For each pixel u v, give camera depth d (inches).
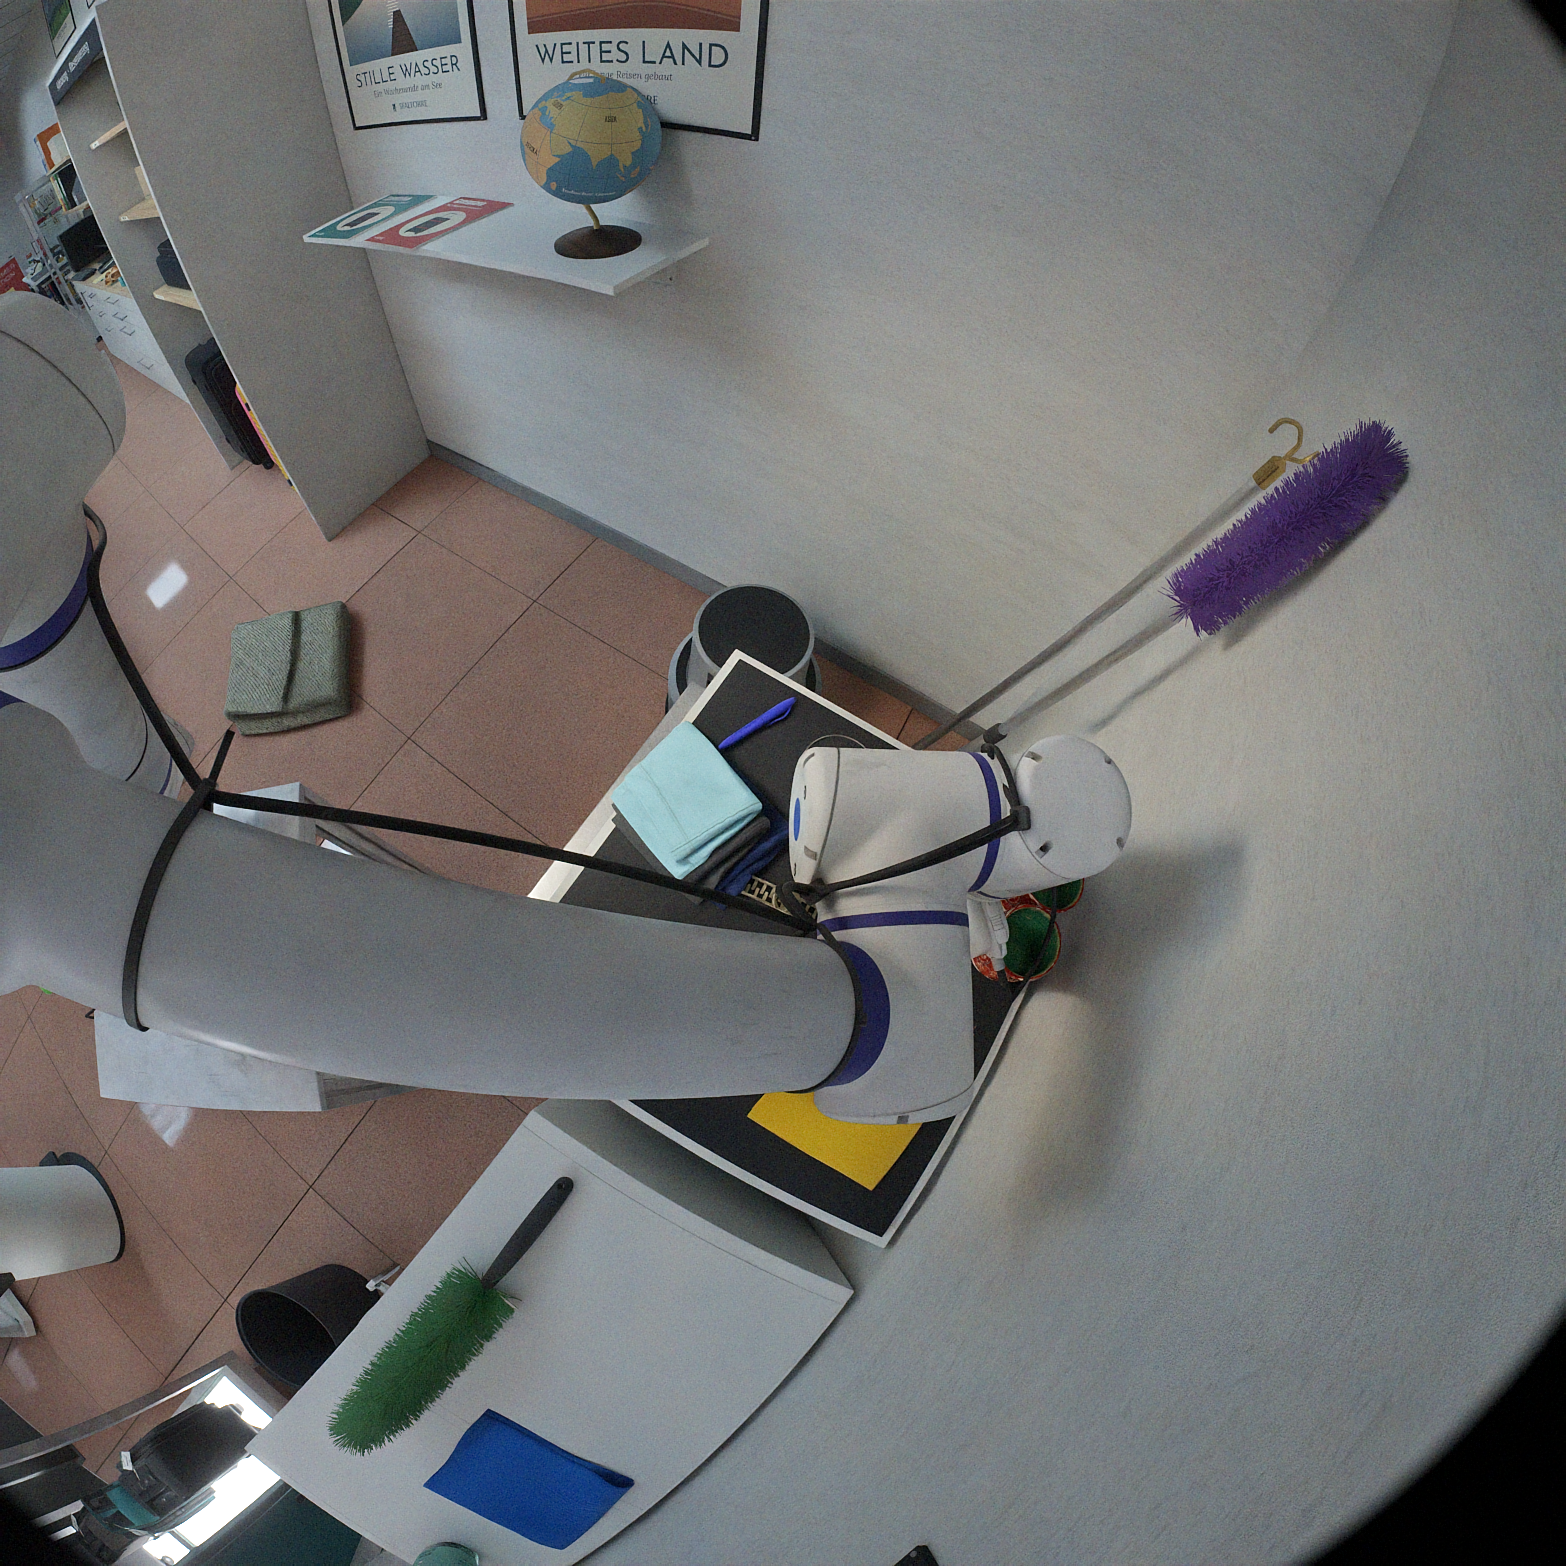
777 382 48.94
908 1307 15.09
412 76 36.87
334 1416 12.06
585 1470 12.26
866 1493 7.33
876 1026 11.16
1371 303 14.52
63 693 10.32
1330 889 10.80
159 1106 43.55
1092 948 22.51
